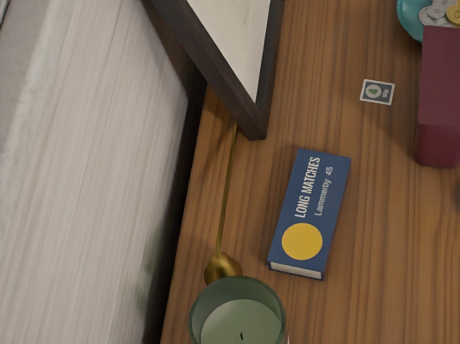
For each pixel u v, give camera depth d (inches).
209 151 31.63
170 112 31.08
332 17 34.19
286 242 28.63
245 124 30.72
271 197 30.42
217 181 30.96
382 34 33.53
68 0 17.09
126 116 25.60
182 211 34.14
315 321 27.98
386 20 33.86
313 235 28.66
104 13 22.87
